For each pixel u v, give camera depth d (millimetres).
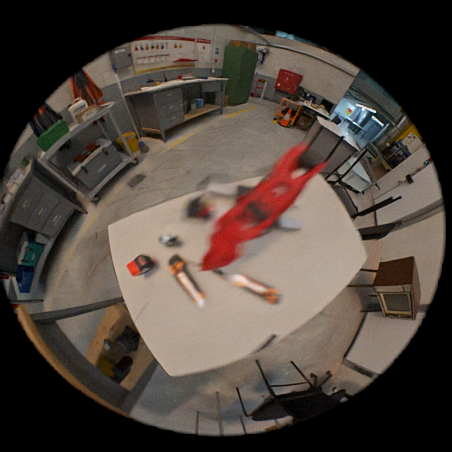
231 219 200
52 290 696
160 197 1233
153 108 1027
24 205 318
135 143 1374
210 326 288
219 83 1774
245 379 655
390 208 1125
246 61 1112
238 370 703
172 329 274
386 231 375
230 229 200
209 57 923
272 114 2438
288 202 165
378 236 388
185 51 602
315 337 833
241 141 1686
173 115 1282
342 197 795
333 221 439
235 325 293
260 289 326
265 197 173
